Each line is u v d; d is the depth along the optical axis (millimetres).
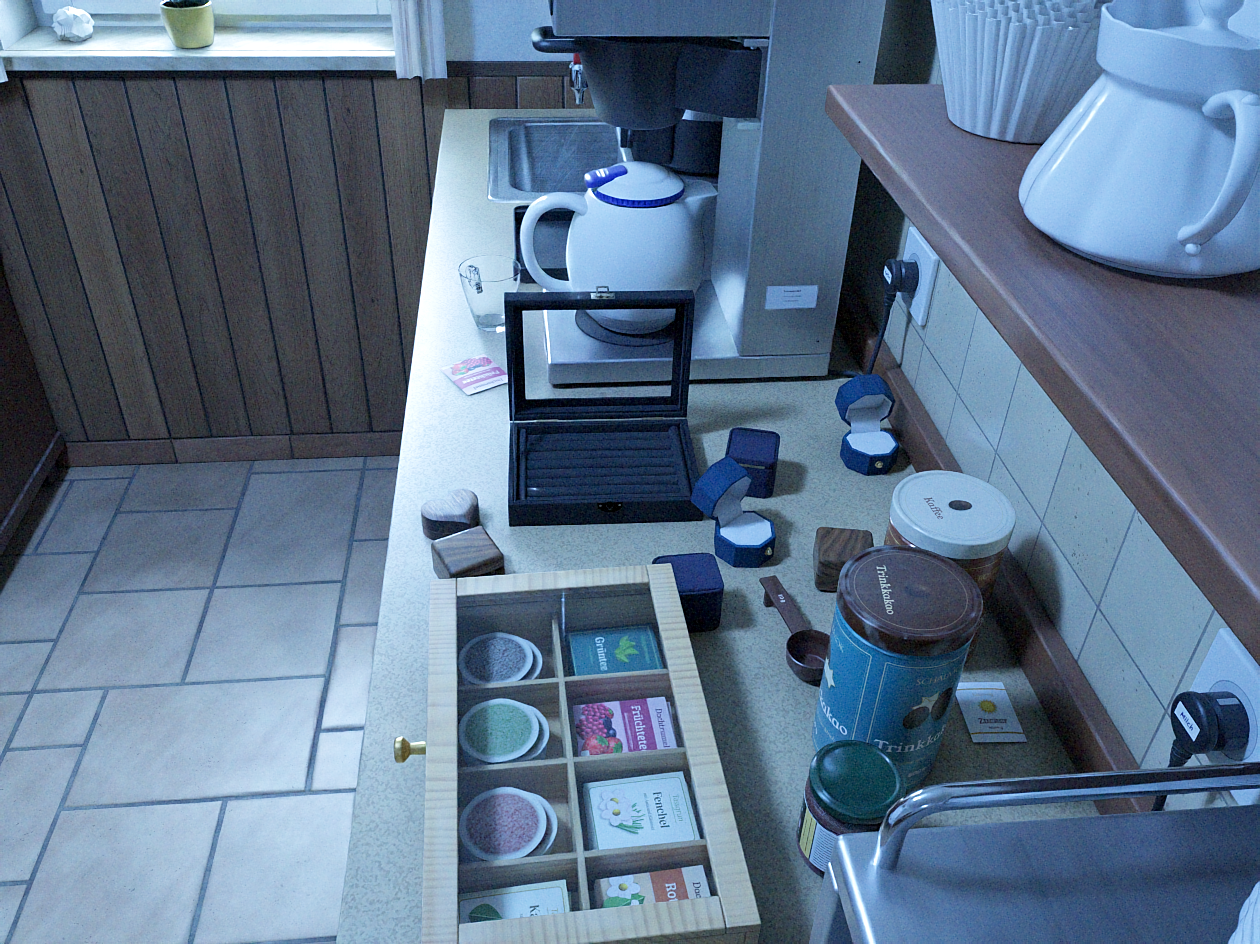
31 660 2122
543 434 1192
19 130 2166
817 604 1003
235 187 2278
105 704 2036
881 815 713
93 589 2293
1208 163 506
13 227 2281
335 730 2002
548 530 1082
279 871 1758
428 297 1493
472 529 1018
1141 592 789
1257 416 430
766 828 802
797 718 890
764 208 1189
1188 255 511
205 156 2234
